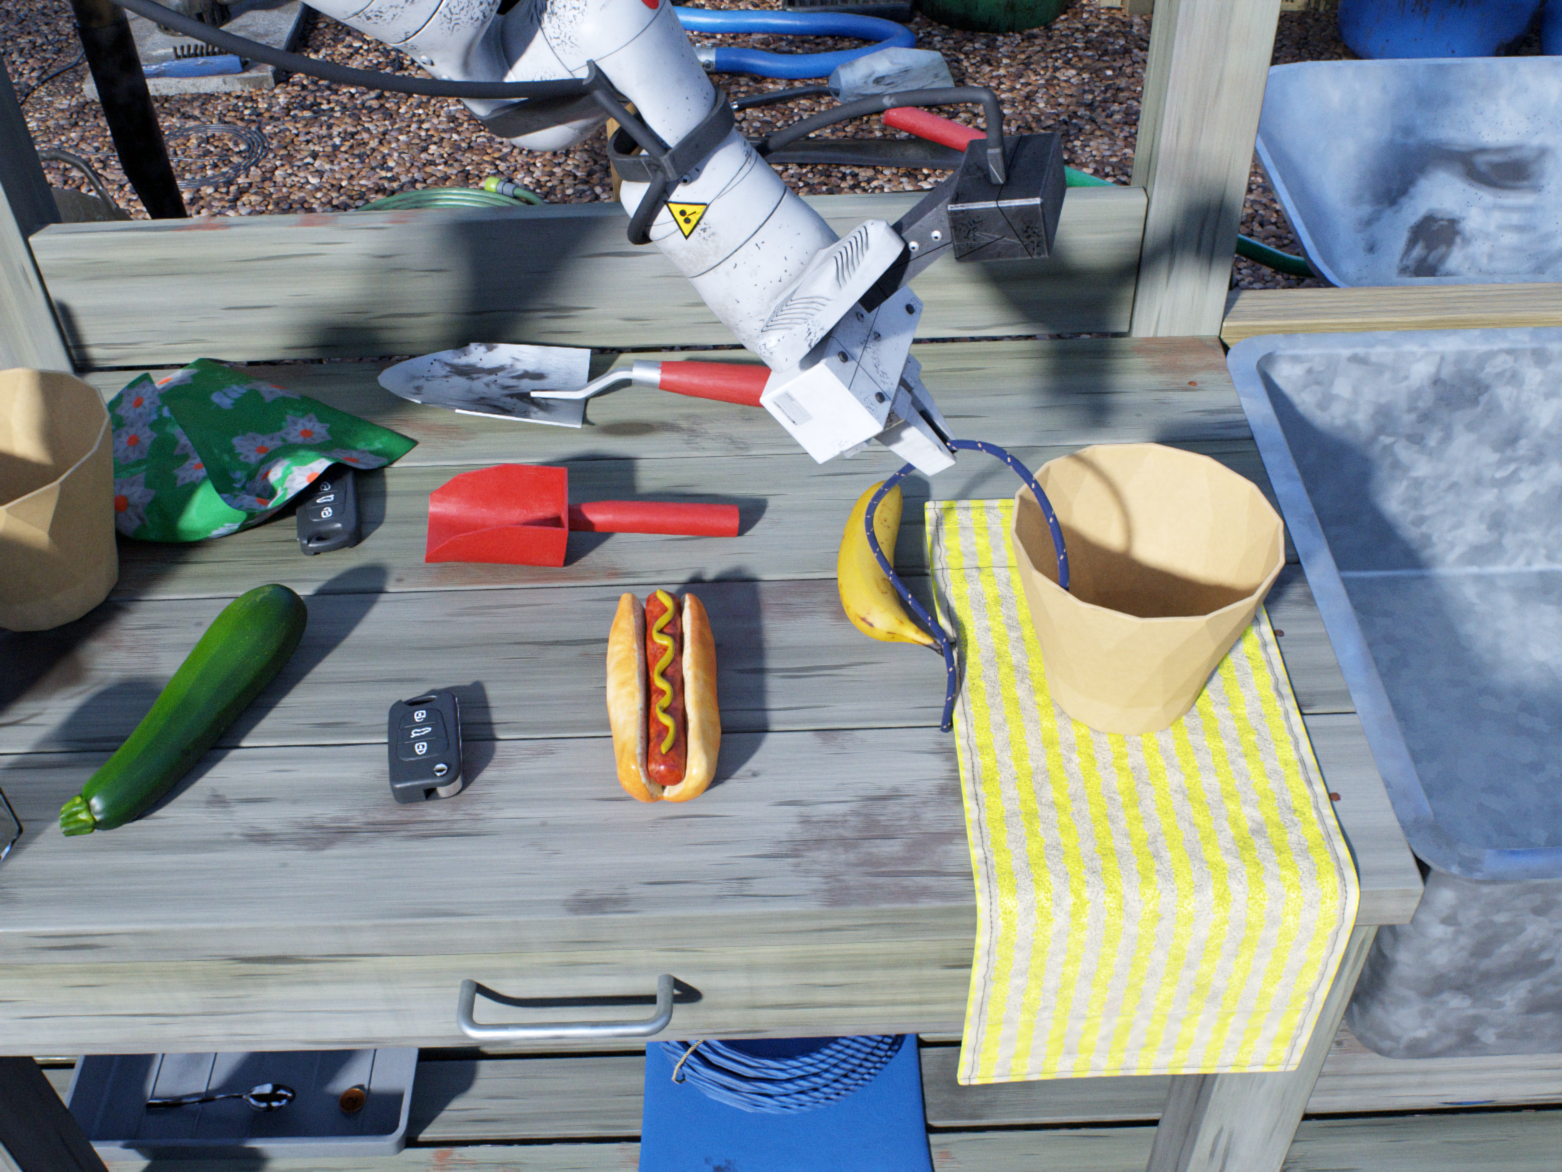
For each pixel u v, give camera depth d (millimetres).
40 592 1018
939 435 894
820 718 977
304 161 3271
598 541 1100
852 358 826
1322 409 1274
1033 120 3306
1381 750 945
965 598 1044
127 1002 984
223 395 1192
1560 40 3320
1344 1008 1010
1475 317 1254
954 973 976
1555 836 1177
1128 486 968
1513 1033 1027
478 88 706
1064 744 951
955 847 903
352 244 1195
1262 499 914
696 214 790
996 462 1151
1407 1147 1392
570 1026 946
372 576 1081
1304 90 2155
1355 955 970
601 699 993
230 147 3326
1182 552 974
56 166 3290
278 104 3457
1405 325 1258
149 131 1261
